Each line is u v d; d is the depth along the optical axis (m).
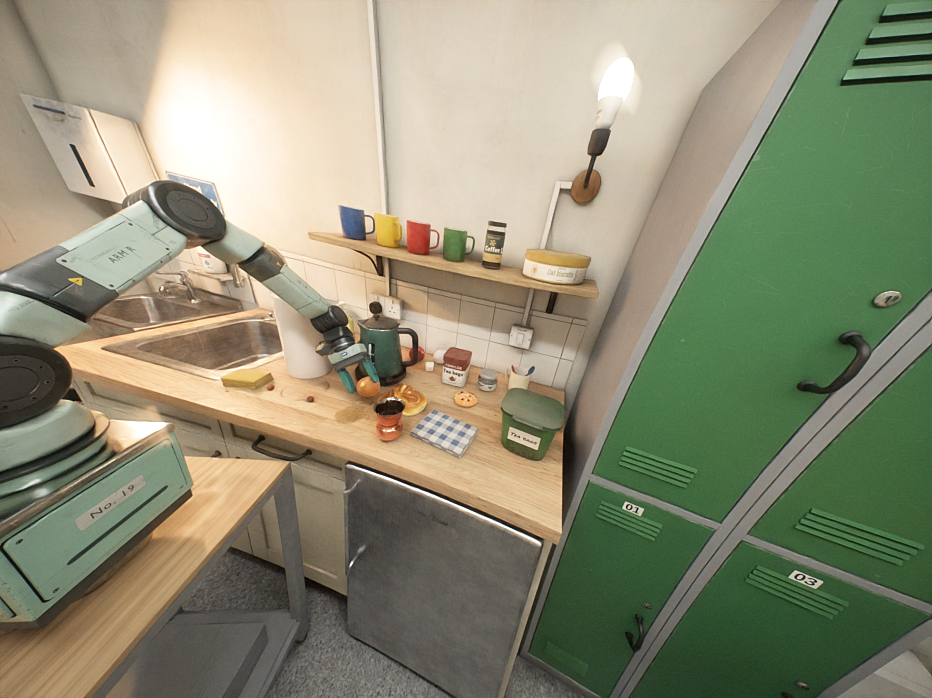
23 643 0.512
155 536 0.639
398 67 0.936
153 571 0.591
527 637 1.106
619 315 0.813
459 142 0.952
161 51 1.153
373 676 1.098
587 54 0.801
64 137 1.266
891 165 0.431
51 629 0.526
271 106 1.102
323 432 0.796
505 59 0.852
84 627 0.528
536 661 1.138
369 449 0.759
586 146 0.861
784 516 0.648
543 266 0.820
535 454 0.778
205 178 1.304
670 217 0.652
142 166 1.325
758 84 0.471
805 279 0.491
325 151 1.101
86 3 1.171
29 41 1.291
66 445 0.480
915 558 0.610
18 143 1.304
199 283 1.555
